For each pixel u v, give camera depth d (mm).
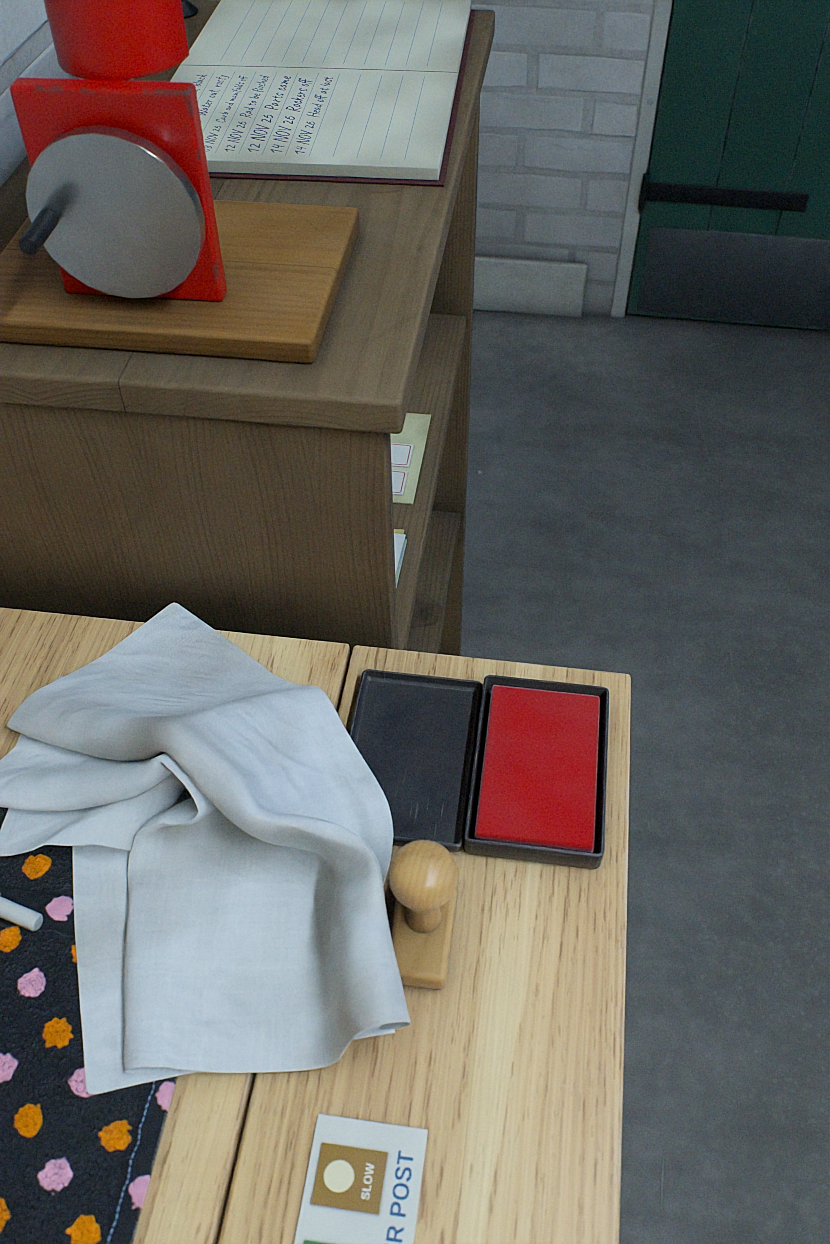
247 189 687
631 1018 1262
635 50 1796
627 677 641
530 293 2167
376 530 622
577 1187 459
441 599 1216
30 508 649
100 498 634
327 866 550
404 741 609
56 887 550
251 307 571
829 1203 1125
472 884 554
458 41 815
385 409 546
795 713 1547
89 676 636
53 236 539
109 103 496
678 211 2004
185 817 540
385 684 635
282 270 594
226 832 566
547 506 1832
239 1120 479
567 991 517
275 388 550
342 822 566
